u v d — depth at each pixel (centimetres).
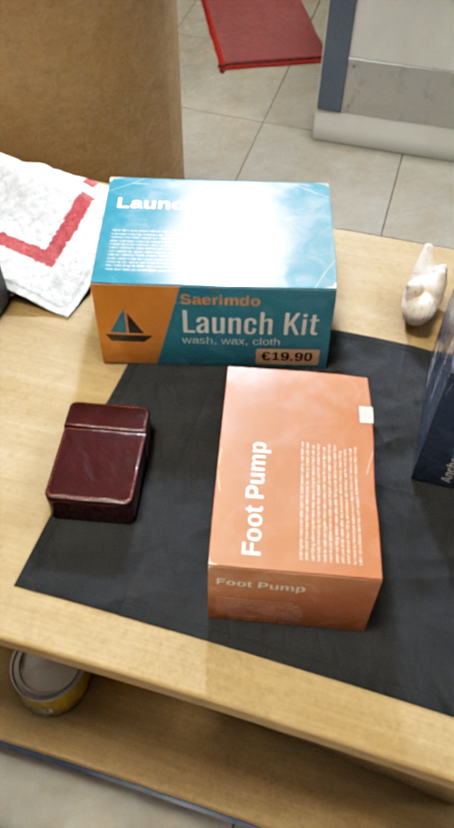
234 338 74.8
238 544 54.7
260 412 62.7
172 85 119.8
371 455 60.1
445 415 61.8
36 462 70.1
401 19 199.2
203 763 99.1
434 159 224.2
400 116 217.4
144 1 103.9
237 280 70.2
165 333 74.5
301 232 74.8
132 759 99.3
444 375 61.3
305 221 75.9
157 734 101.2
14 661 101.4
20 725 101.8
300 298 70.6
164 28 111.3
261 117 237.7
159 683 57.6
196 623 60.3
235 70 255.5
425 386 76.8
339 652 59.1
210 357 77.1
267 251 72.8
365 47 206.6
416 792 97.6
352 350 79.9
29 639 59.5
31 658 101.7
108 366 78.0
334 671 58.1
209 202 77.6
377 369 78.2
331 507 56.9
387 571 63.6
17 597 61.7
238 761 99.3
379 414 74.4
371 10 199.6
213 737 101.1
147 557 63.9
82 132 107.7
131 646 59.2
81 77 102.4
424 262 80.9
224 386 76.4
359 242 91.6
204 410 74.3
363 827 95.1
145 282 69.8
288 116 238.4
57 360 78.4
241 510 56.6
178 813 113.7
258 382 64.8
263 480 58.3
